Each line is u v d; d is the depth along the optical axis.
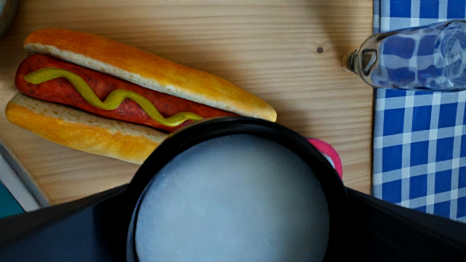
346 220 0.084
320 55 0.249
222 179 0.087
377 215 0.076
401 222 0.066
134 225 0.084
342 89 0.261
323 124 0.260
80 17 0.192
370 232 0.079
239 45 0.227
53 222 0.060
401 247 0.066
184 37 0.214
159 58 0.182
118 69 0.164
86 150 0.175
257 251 0.090
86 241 0.072
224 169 0.087
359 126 0.272
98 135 0.163
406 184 0.297
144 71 0.169
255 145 0.088
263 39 0.232
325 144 0.228
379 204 0.078
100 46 0.164
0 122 0.187
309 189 0.092
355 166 0.278
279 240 0.091
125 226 0.073
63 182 0.204
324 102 0.257
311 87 0.251
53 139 0.164
